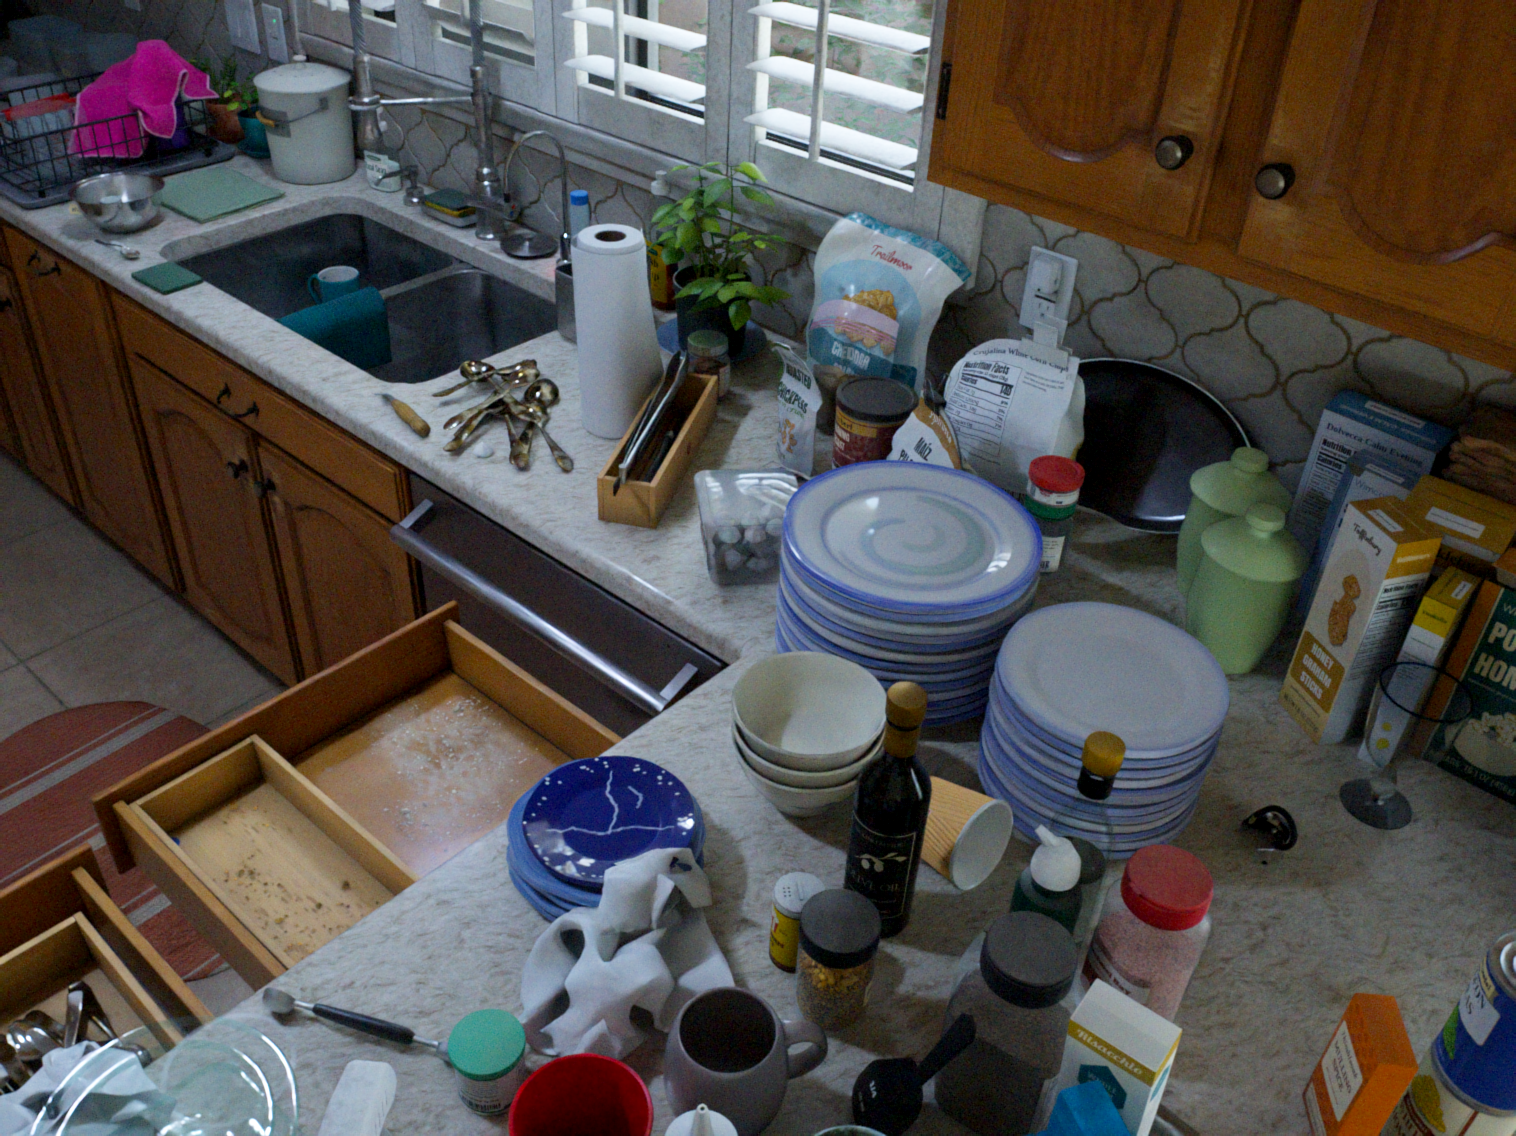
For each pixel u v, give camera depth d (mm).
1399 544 1218
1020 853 1231
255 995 1066
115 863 1372
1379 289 1147
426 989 1079
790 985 1099
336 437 1941
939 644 1282
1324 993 1113
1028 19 1264
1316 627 1347
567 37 2104
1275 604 1394
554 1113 917
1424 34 1039
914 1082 959
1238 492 1471
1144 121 1233
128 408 2488
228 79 2726
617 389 1776
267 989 1041
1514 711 1268
